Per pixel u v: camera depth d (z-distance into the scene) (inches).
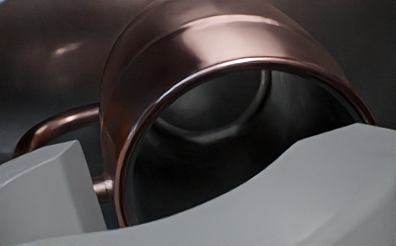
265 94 12.59
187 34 8.17
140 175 9.60
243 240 3.77
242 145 12.22
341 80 7.20
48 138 11.40
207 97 12.68
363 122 7.53
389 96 13.29
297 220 3.84
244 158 11.78
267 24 8.22
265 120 12.17
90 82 12.77
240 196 4.31
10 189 5.75
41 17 12.12
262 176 4.57
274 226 3.83
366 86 13.15
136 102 7.77
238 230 3.89
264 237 3.74
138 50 8.81
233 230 3.90
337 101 7.87
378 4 12.37
